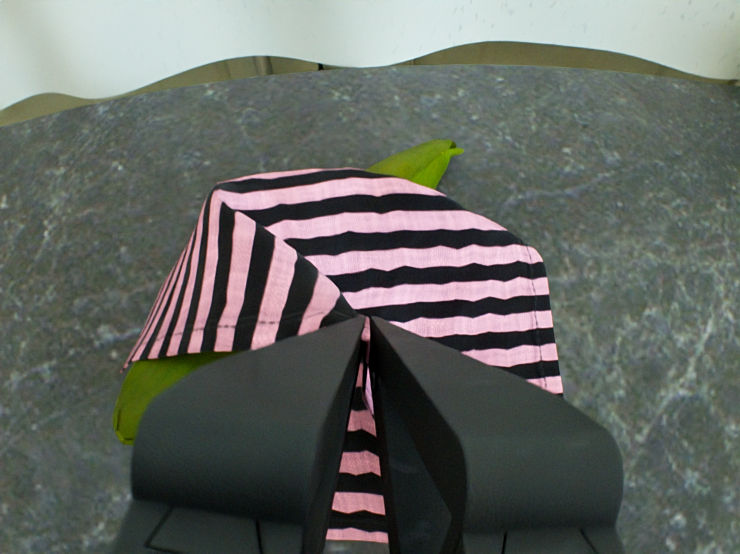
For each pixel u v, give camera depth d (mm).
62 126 248
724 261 218
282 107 248
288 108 248
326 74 256
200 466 50
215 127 244
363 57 252
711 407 192
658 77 263
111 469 184
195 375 65
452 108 248
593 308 210
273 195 182
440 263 194
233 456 51
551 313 209
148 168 236
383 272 189
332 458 94
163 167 236
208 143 240
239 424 53
